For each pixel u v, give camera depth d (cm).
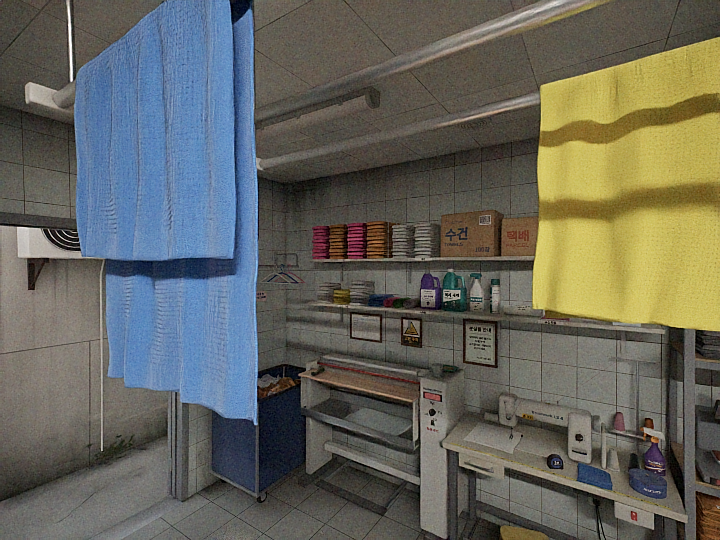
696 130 48.1
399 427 263.2
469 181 260.6
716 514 164.1
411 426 265.2
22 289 290.2
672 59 50.0
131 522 256.1
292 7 119.1
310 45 138.9
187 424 279.7
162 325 49.0
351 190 319.6
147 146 42.7
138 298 51.9
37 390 298.8
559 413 199.6
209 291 43.7
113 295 56.0
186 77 38.3
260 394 311.1
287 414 289.1
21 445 291.8
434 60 47.6
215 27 35.2
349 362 289.5
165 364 48.4
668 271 50.2
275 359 356.6
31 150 203.7
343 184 324.5
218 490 291.0
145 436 368.8
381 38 134.6
